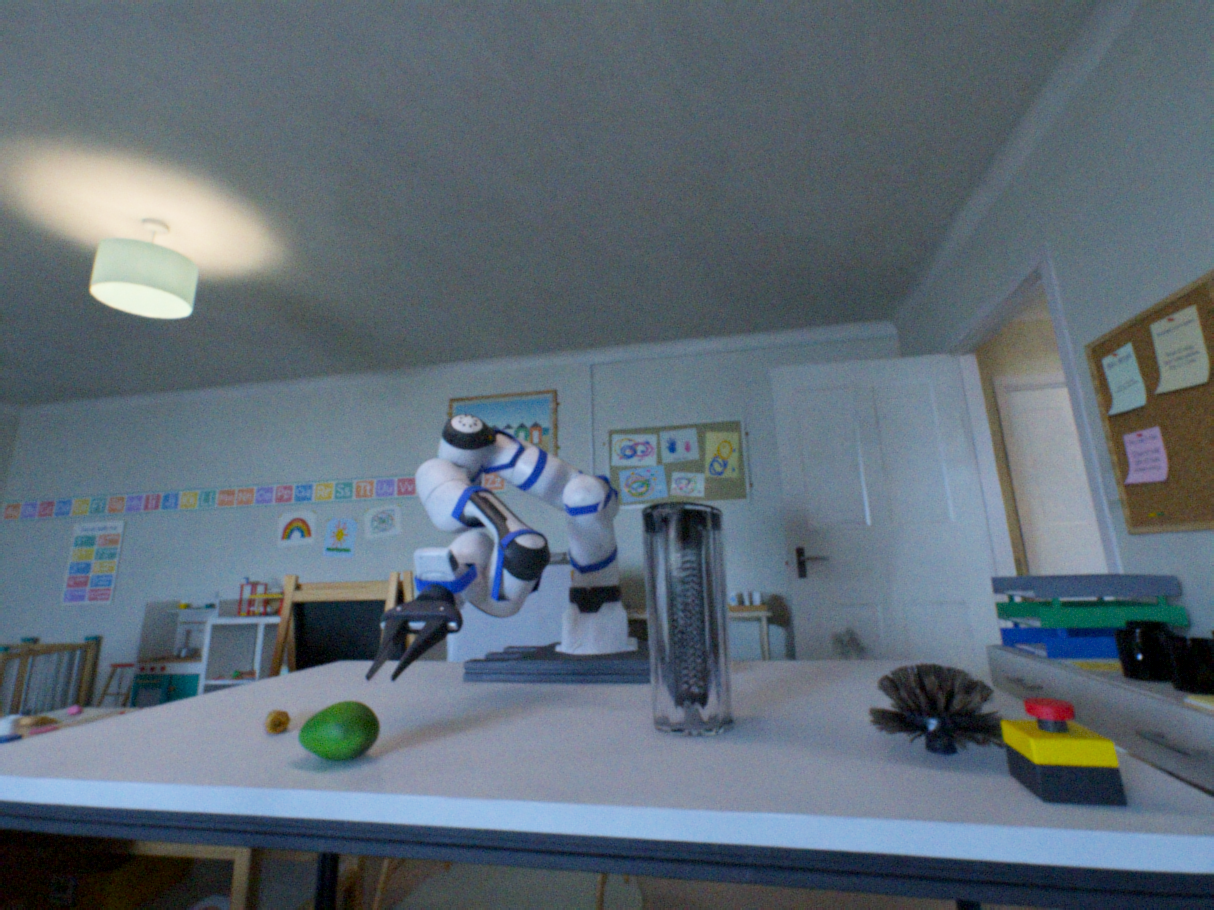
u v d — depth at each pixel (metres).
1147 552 1.638
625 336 3.773
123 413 4.625
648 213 2.460
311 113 1.859
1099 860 0.461
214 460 4.373
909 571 2.675
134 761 0.738
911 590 2.656
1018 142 2.079
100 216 2.345
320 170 2.122
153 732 0.877
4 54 1.616
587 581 1.260
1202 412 1.404
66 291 2.933
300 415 4.324
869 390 2.889
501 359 4.080
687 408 3.805
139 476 4.462
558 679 1.161
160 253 2.267
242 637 3.871
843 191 2.350
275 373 4.211
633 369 3.932
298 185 2.199
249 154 2.029
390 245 2.627
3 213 2.307
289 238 2.541
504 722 0.864
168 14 1.522
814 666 1.230
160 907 1.575
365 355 3.932
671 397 3.841
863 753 0.668
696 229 2.590
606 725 0.829
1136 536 1.676
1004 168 2.204
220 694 1.148
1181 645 1.076
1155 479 1.550
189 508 4.317
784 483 2.864
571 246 2.694
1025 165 2.098
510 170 2.162
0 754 0.791
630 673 1.140
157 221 2.377
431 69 1.712
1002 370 3.506
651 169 2.184
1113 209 1.671
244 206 2.311
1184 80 1.402
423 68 1.708
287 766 0.695
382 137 1.973
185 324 3.354
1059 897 0.469
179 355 3.810
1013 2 1.567
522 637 2.451
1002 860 0.474
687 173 2.213
